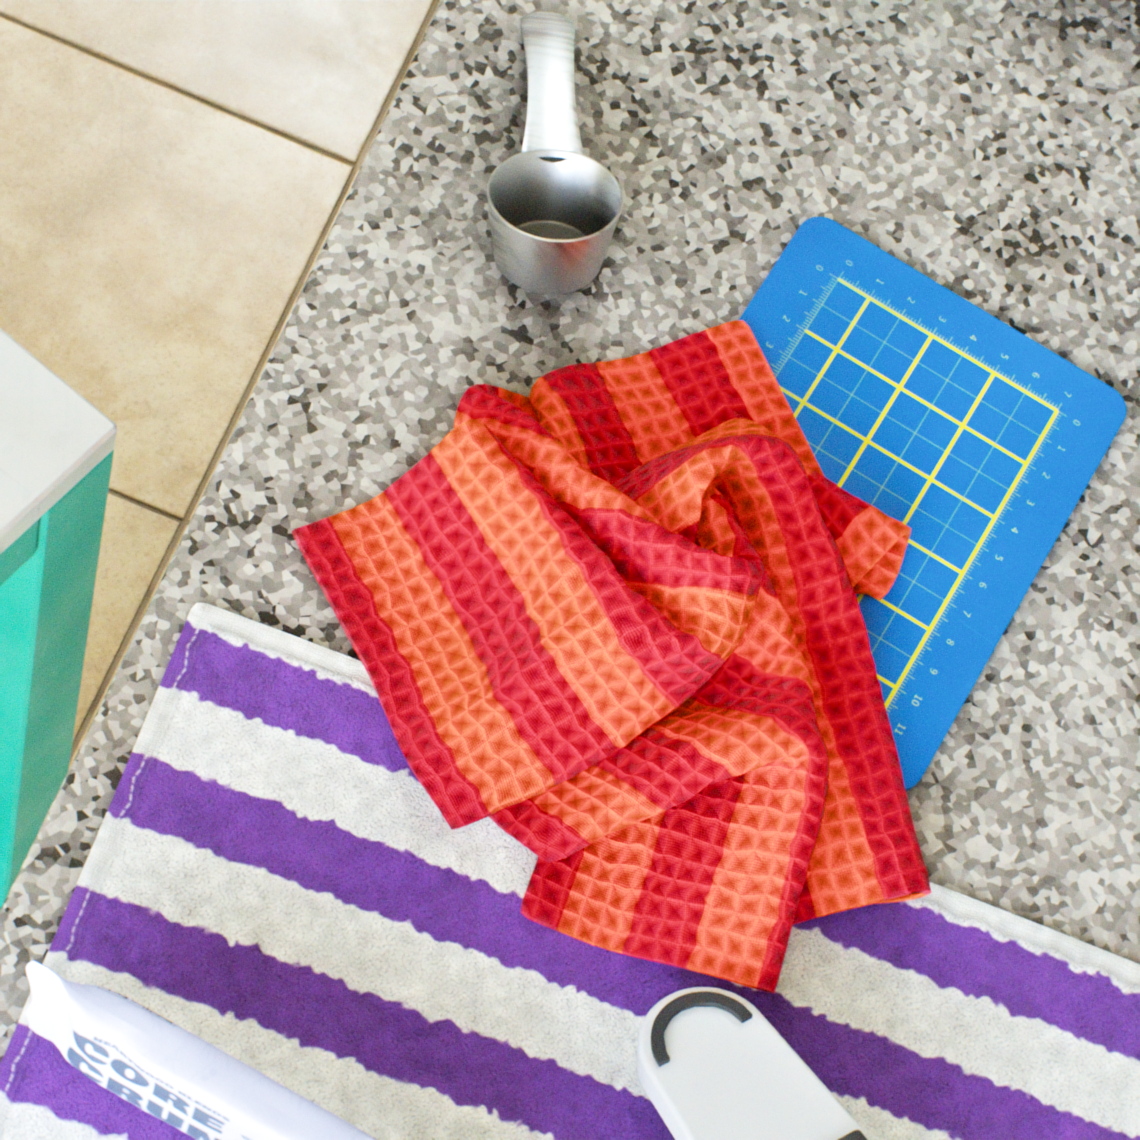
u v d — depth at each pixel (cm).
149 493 197.1
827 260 108.4
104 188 206.0
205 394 200.9
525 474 98.8
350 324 103.9
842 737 99.3
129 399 199.7
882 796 98.5
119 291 202.9
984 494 105.6
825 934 97.7
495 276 105.8
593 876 96.6
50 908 93.3
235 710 96.9
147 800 95.1
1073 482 106.5
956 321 108.4
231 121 210.1
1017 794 101.4
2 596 108.7
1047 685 103.3
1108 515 106.7
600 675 96.1
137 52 211.0
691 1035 92.3
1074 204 112.0
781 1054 92.0
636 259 107.2
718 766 95.7
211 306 203.8
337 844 95.6
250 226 206.9
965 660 102.7
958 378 107.4
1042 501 105.9
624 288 106.6
